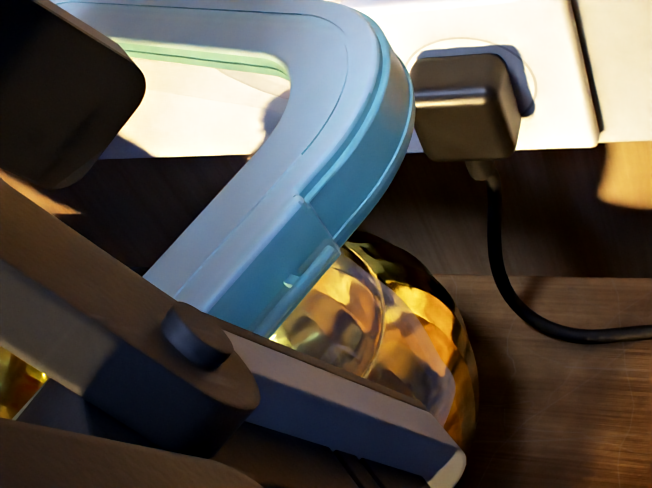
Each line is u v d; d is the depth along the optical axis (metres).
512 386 0.490
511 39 0.387
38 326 0.063
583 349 0.487
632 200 0.520
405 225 0.591
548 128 0.421
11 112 0.145
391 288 0.415
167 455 0.056
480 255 0.596
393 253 0.437
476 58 0.391
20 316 0.063
